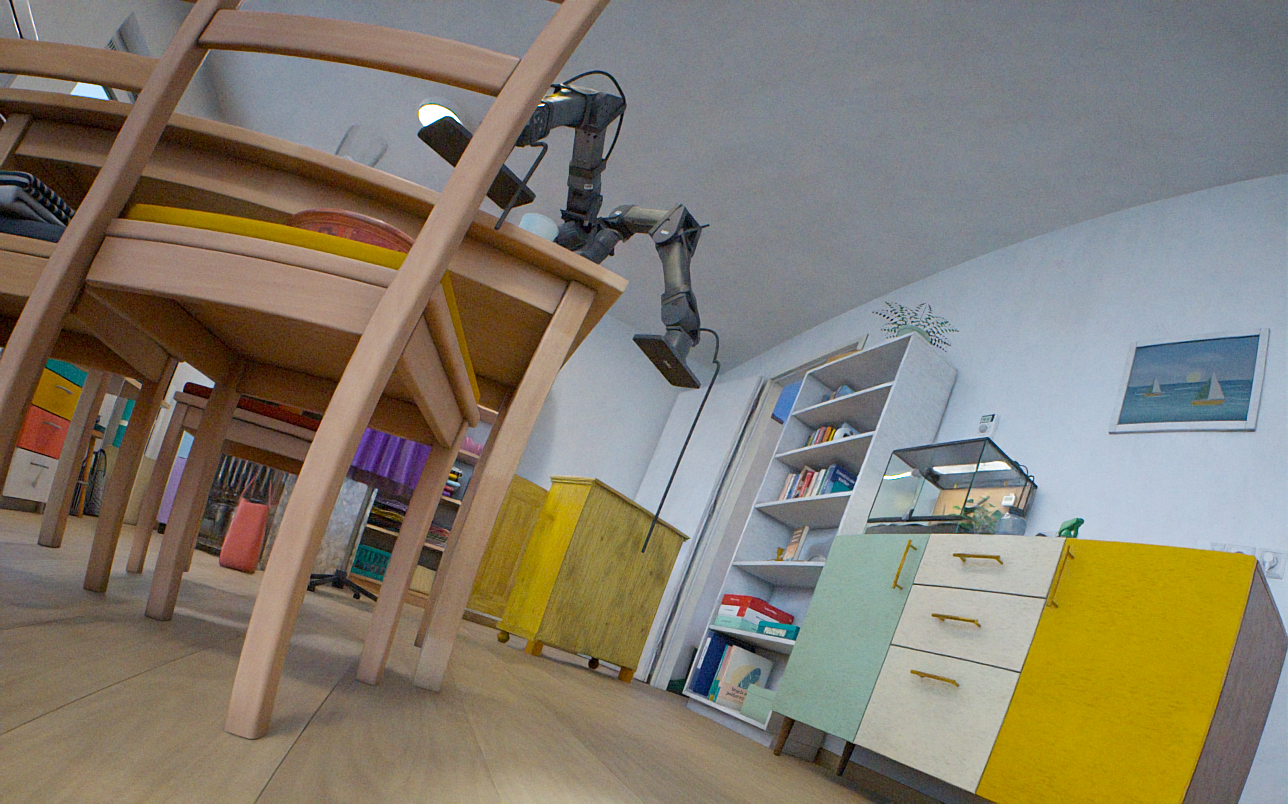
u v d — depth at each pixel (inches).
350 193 22.73
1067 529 63.71
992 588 57.28
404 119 74.79
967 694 57.77
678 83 64.00
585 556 110.01
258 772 14.40
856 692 71.07
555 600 108.84
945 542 63.59
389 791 17.43
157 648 20.89
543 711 45.65
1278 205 41.87
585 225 36.70
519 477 104.11
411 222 25.36
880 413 95.52
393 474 81.82
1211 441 52.68
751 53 55.33
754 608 107.18
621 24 51.89
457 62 11.43
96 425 68.09
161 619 25.81
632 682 142.68
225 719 16.90
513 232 27.13
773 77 59.57
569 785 26.84
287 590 15.76
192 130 14.88
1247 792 47.20
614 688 99.70
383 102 68.94
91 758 10.38
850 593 75.52
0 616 14.96
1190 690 39.65
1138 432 60.50
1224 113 37.03
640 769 37.08
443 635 35.65
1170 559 42.00
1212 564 38.91
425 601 150.20
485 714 35.69
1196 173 48.59
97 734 11.51
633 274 129.87
